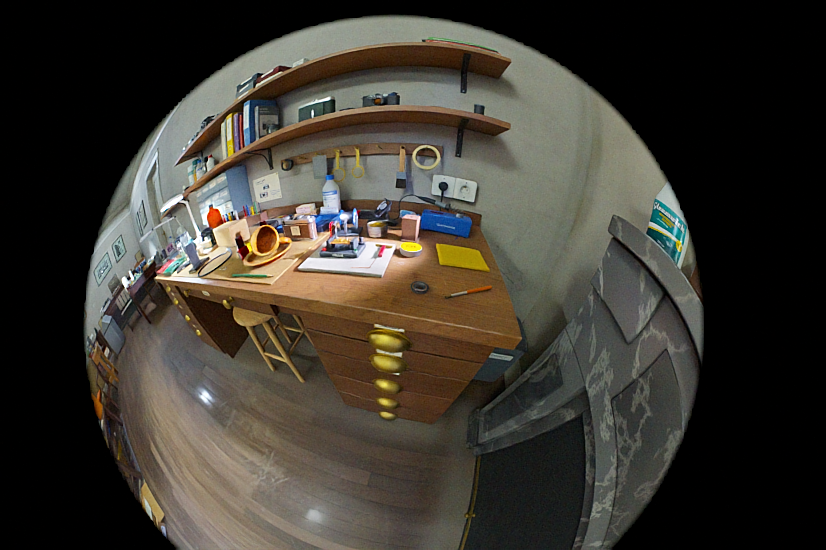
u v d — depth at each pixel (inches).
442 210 26.18
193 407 29.73
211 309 32.87
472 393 39.70
